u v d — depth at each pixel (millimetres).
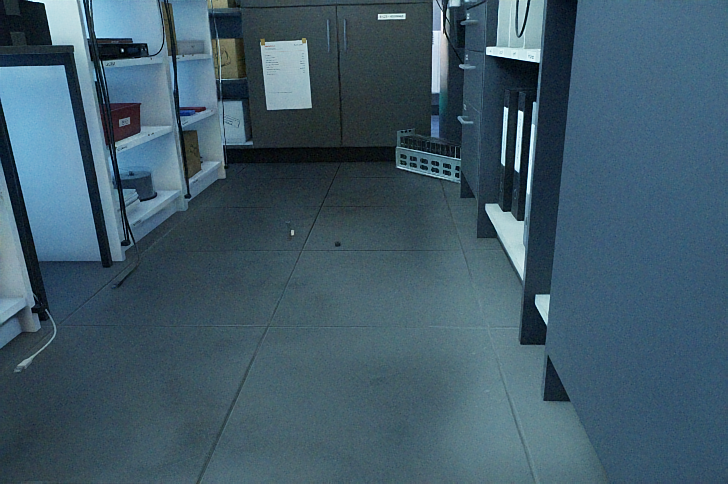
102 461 806
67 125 1436
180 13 2266
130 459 808
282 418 888
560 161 962
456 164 2282
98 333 1167
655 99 512
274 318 1211
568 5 881
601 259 648
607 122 628
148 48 1830
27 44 1188
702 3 432
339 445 825
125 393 962
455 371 1002
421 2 2472
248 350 1088
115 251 1546
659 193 505
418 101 2595
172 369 1030
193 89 2364
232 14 2718
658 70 505
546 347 892
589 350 690
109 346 1115
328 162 2766
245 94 3123
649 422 527
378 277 1408
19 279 1139
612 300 616
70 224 1526
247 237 1723
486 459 791
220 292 1345
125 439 850
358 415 890
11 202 1138
